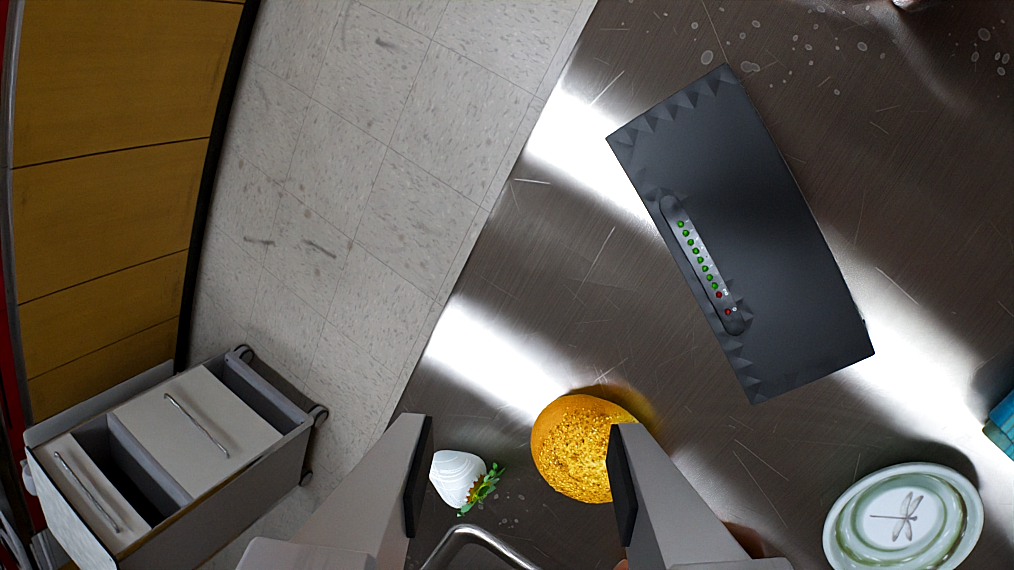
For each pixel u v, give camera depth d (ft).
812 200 0.830
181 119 4.659
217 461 4.715
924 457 0.847
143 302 5.507
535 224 1.046
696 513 0.339
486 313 1.146
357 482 0.362
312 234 5.327
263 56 4.991
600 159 0.960
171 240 5.426
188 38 4.190
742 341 0.866
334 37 4.599
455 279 4.775
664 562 0.293
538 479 1.216
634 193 0.953
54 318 4.421
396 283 5.053
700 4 0.816
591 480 1.013
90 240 4.412
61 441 4.036
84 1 3.135
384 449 0.407
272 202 5.448
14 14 2.740
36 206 3.690
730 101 0.774
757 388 0.876
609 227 0.989
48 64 3.160
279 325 5.923
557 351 1.103
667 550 0.304
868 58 0.731
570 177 0.992
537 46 3.916
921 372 0.818
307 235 5.359
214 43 4.476
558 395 1.131
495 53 4.060
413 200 4.726
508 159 4.267
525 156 1.016
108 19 3.403
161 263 5.465
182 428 4.831
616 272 1.007
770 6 0.772
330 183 5.055
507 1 3.902
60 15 3.028
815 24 0.751
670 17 0.841
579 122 0.956
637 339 1.026
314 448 6.309
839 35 0.740
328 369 5.777
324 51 4.682
